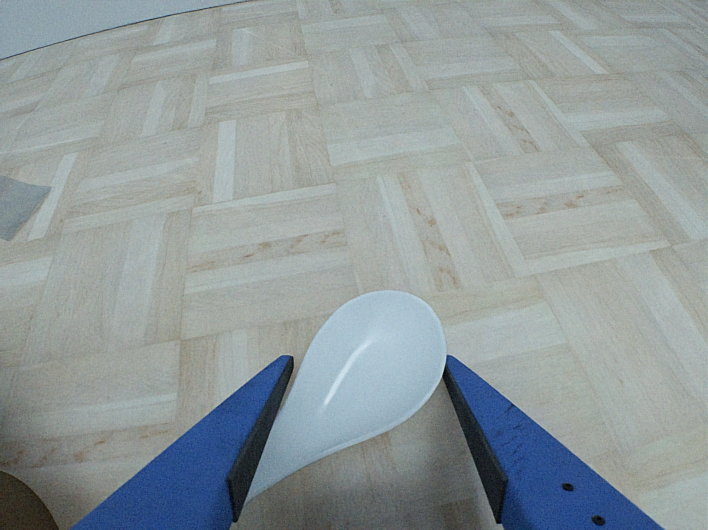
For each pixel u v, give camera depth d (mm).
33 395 162
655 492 128
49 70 365
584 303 177
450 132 256
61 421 155
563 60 312
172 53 356
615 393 151
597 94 280
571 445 141
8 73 376
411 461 142
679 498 126
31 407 159
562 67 305
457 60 314
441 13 376
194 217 222
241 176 240
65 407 159
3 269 207
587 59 313
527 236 202
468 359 164
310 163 244
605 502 69
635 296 177
